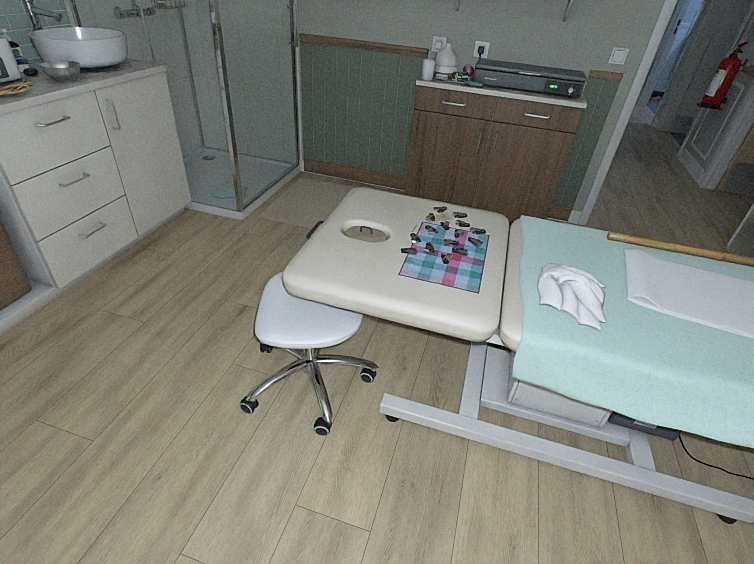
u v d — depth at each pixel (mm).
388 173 3241
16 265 1848
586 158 2782
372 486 1427
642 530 1371
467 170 2722
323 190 3181
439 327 1220
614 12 2339
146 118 2248
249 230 2670
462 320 1191
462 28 2588
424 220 1628
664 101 5025
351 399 1702
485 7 2496
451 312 1210
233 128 2446
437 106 2562
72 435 1502
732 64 3473
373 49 2785
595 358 1114
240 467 1449
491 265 1412
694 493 1392
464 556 1276
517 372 1206
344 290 1262
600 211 3217
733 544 1355
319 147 3291
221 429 1558
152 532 1272
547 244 1537
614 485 1486
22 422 1529
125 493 1357
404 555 1268
